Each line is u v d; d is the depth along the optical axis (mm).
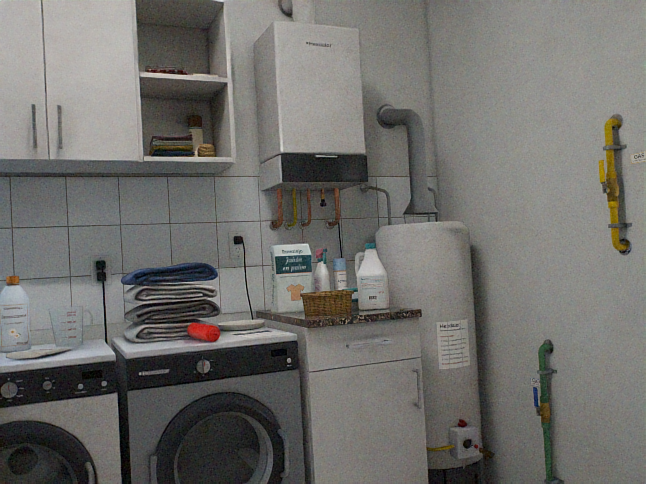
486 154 2883
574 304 2436
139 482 2047
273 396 2239
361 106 2756
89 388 1987
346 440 2332
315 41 2682
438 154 3233
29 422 1907
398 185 3162
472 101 2961
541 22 2535
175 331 2325
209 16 2657
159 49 2706
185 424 2069
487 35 2842
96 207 2590
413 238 2711
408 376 2448
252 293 2837
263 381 2227
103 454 1998
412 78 3228
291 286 2671
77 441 1952
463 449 2639
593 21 2297
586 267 2374
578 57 2368
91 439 1986
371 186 3016
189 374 2122
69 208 2549
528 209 2647
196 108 2759
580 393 2427
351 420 2344
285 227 2907
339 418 2325
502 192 2793
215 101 2717
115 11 2347
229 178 2818
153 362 2077
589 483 2404
